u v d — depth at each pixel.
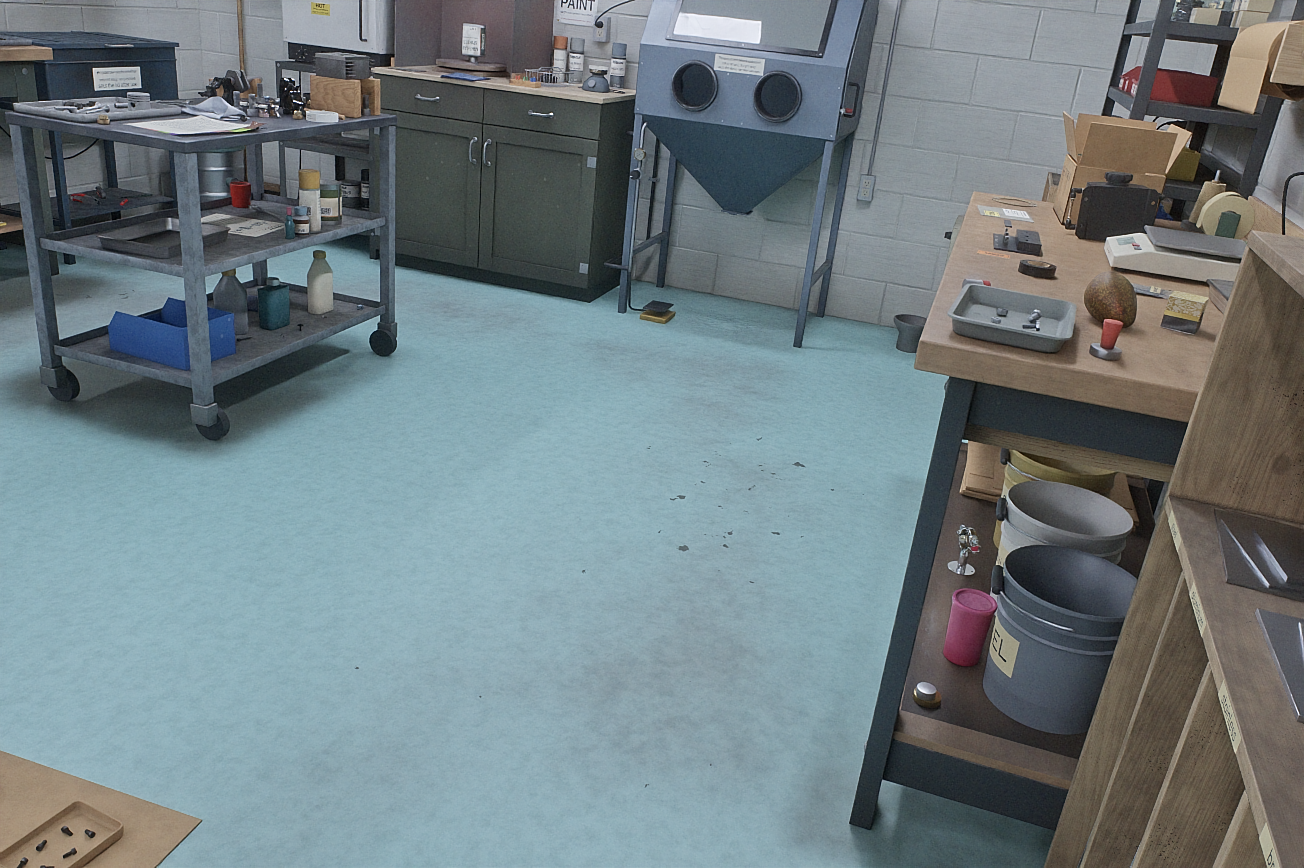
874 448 3.422
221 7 5.376
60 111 2.732
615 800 1.808
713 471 3.127
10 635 2.062
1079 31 4.148
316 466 2.893
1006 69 4.281
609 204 4.627
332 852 1.639
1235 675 0.945
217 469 2.816
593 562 2.557
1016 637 1.765
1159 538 1.340
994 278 1.839
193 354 2.848
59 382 3.069
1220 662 0.963
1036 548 1.885
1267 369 1.230
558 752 1.908
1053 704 1.757
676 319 4.581
